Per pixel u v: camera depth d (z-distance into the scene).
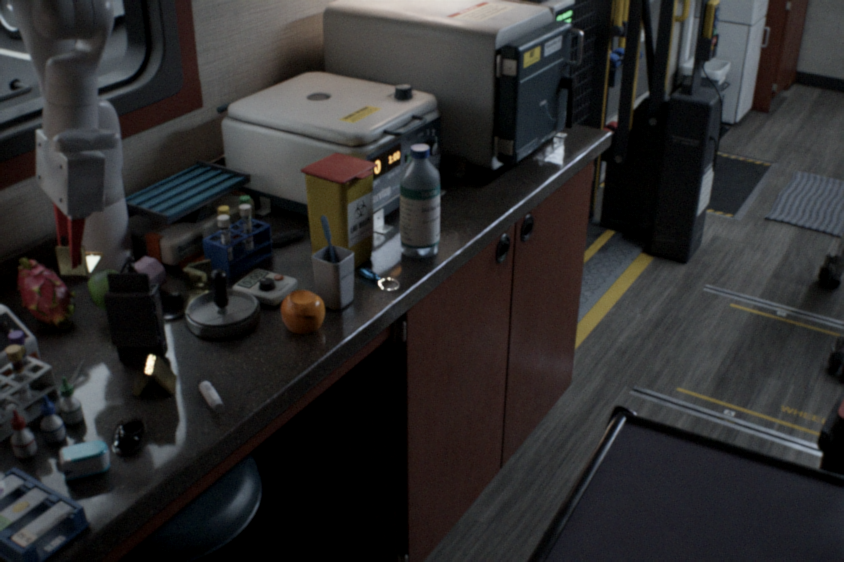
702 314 3.262
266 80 2.073
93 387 1.350
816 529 0.891
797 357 3.025
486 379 2.111
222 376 1.378
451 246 1.752
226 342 1.459
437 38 1.944
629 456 0.992
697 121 3.315
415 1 2.101
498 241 1.962
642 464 0.980
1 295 1.581
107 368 1.393
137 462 1.205
